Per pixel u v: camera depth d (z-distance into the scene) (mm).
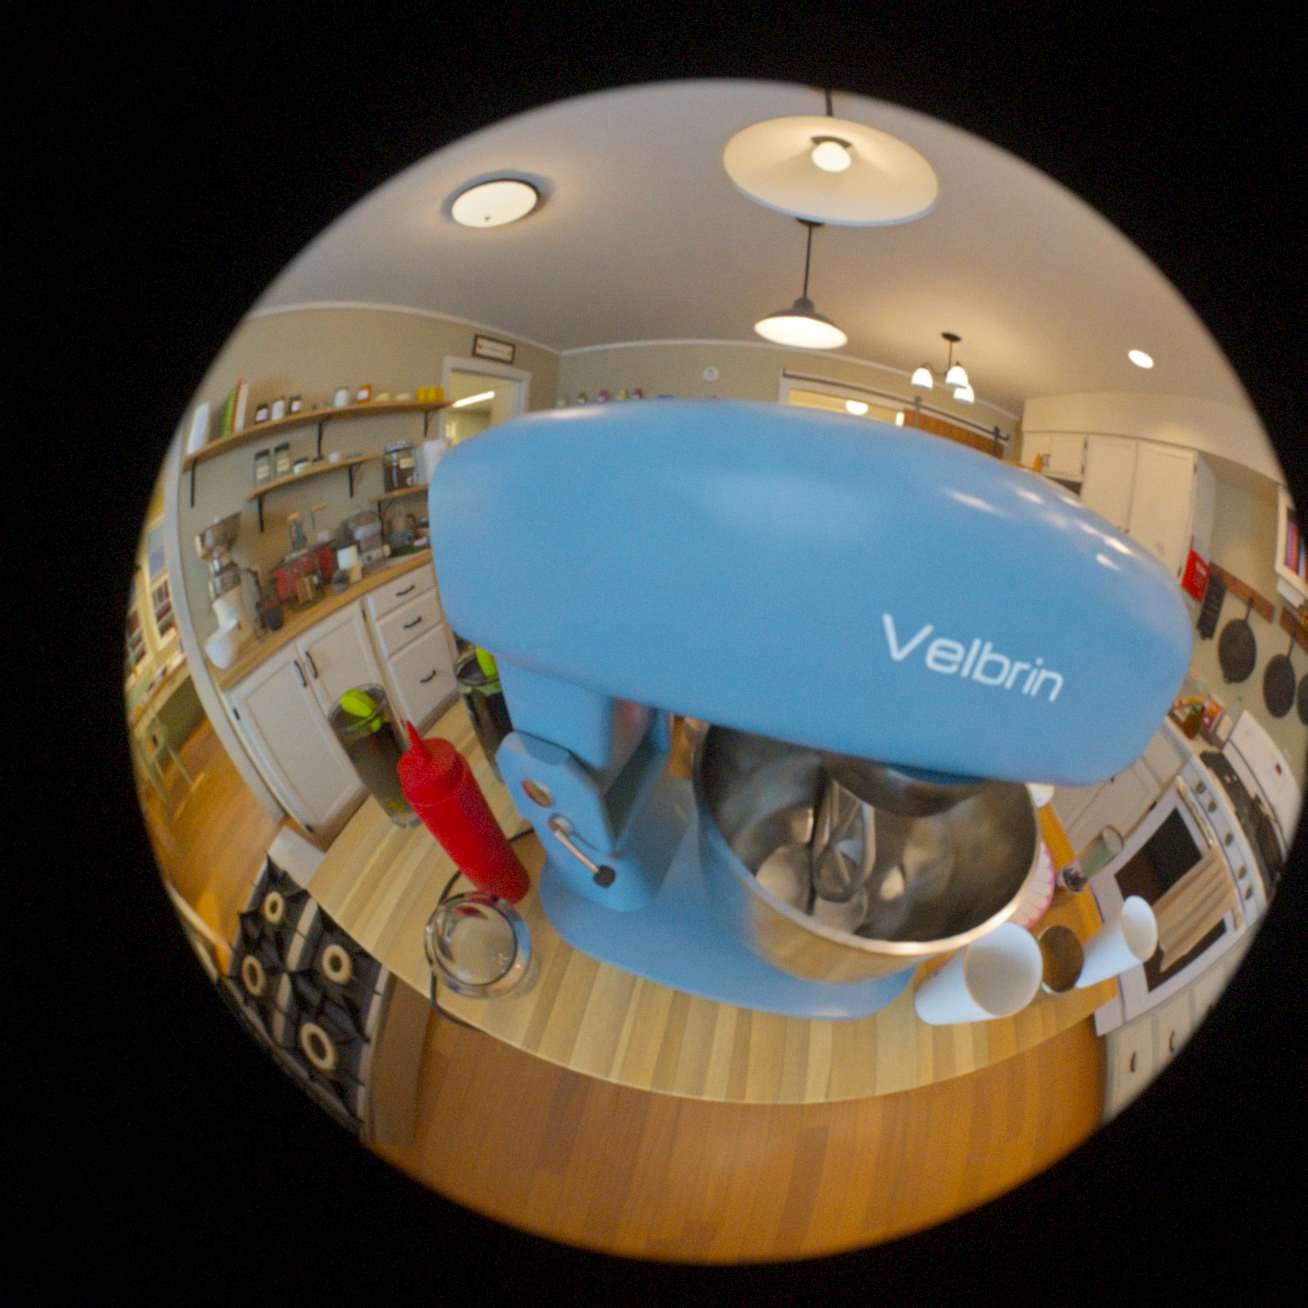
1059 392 1235
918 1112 379
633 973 221
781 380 2443
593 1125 376
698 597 104
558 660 132
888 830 297
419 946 193
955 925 164
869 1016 202
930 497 75
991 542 74
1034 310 610
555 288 1173
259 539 591
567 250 796
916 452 75
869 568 87
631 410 91
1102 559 65
